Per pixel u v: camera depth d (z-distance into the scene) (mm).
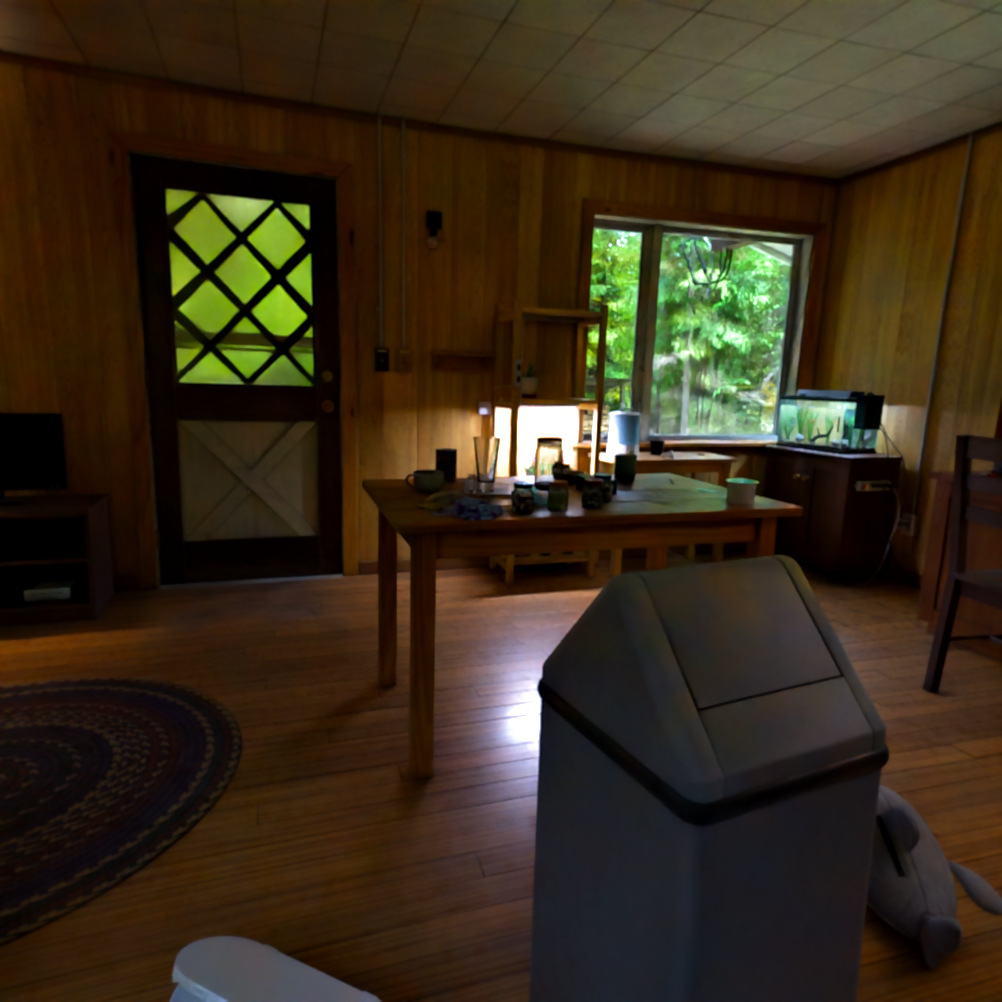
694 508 2026
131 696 2331
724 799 811
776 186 4189
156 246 3225
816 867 917
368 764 1968
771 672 917
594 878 996
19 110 2989
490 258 3720
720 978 864
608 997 981
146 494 3379
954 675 2716
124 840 1636
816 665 952
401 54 2771
